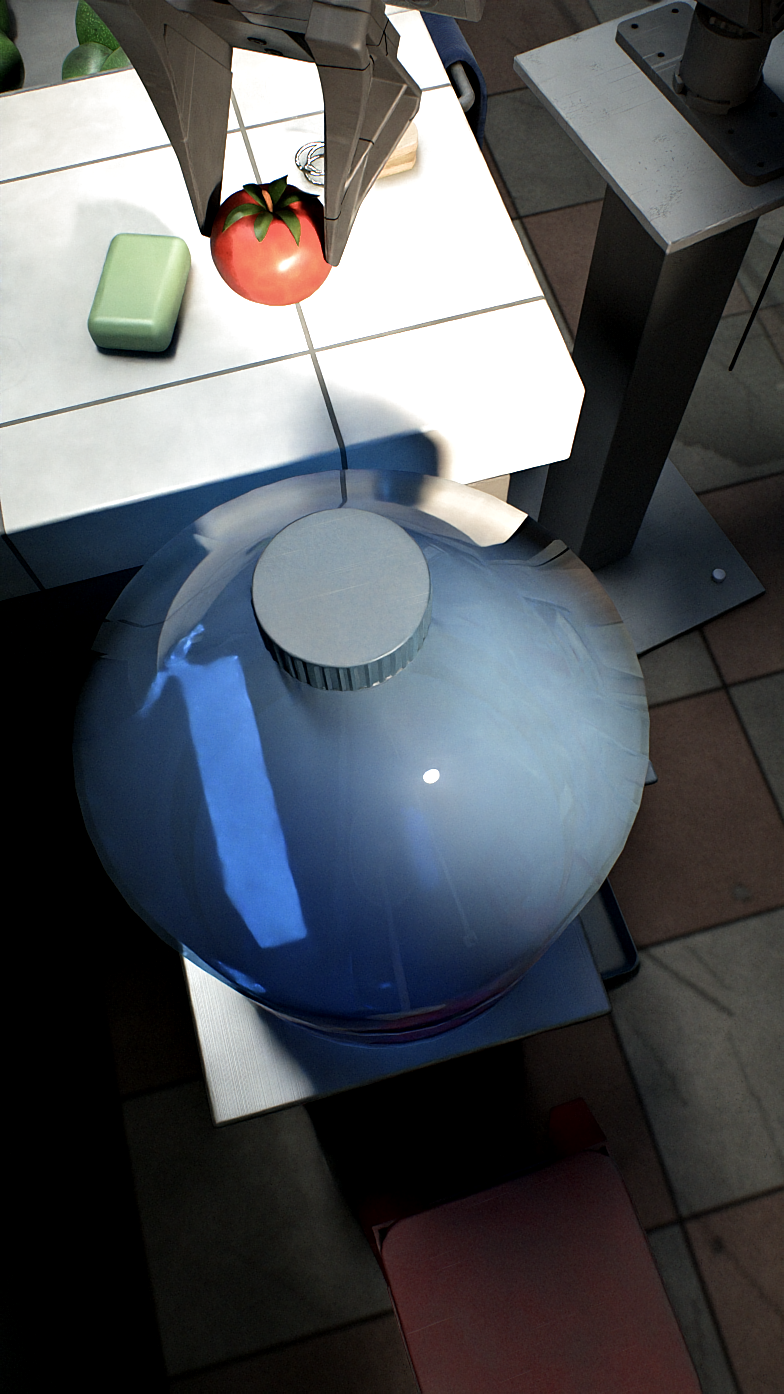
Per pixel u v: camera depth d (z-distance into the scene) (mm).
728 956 1253
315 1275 1134
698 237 764
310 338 619
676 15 835
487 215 653
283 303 468
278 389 605
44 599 646
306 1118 1196
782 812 1319
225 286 636
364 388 604
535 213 1717
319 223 454
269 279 452
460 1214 903
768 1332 1102
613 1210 901
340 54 356
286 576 360
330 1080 723
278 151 679
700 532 1463
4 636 673
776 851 1300
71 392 608
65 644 704
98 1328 953
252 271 450
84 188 671
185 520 609
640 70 825
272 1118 1196
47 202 667
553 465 1310
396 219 654
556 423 622
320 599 356
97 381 611
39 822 1008
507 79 1841
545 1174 914
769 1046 1213
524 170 1755
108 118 695
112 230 656
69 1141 1013
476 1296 879
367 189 451
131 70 713
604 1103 1194
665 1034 1221
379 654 348
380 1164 1175
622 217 918
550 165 1758
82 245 652
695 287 946
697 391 1571
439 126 684
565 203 1724
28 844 1058
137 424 598
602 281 999
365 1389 1092
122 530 601
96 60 841
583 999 739
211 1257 1143
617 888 1288
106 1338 966
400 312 625
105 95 704
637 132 799
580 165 1756
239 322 625
